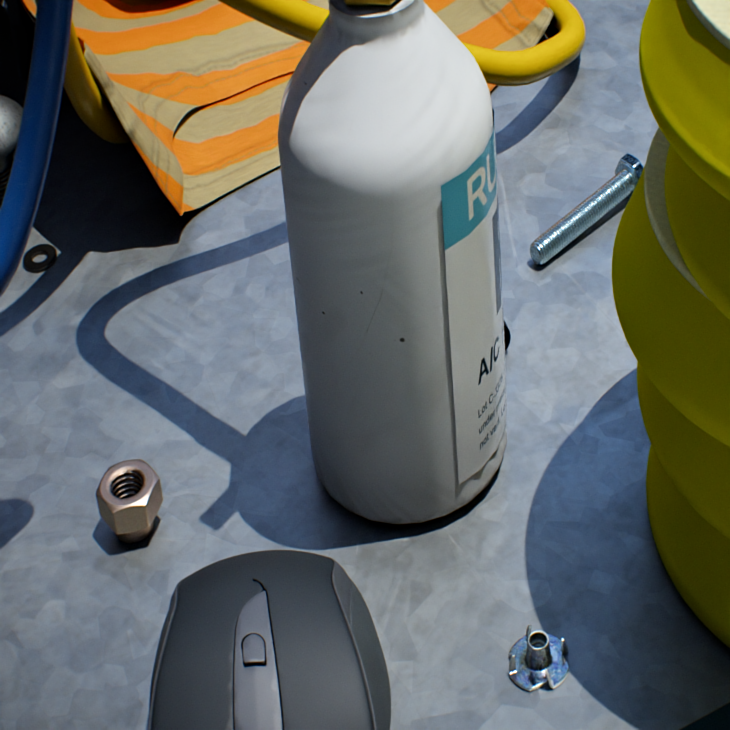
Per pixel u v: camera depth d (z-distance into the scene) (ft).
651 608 1.707
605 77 2.385
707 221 1.490
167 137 2.265
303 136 1.636
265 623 1.537
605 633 1.689
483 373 1.760
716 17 1.409
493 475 1.834
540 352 1.991
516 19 2.468
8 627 1.752
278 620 1.540
